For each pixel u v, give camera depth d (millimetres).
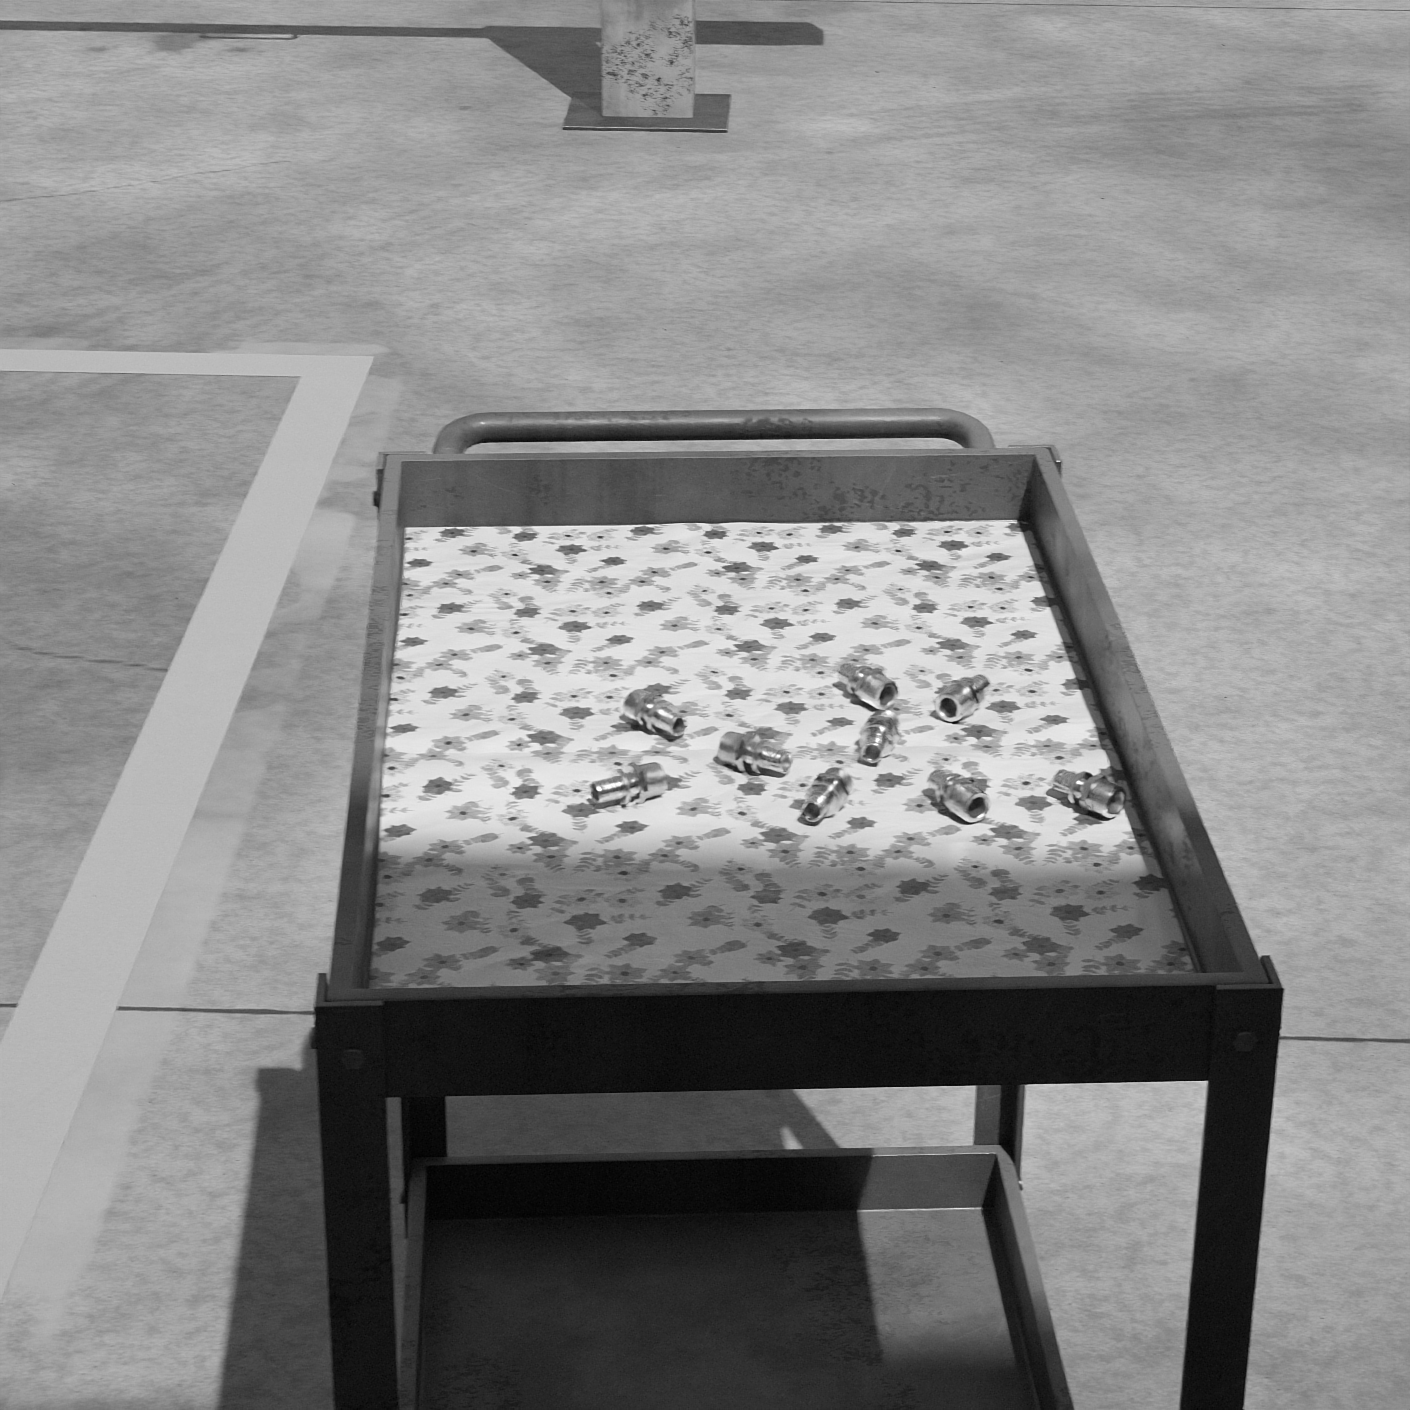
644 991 1664
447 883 1879
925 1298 2545
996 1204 2641
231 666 3996
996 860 1910
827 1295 2547
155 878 3495
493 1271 2573
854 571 2308
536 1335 2497
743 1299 2541
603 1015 1665
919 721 2081
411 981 1776
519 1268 2577
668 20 6263
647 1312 2525
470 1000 1658
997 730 2068
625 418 2441
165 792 3682
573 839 1930
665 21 6264
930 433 2455
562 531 2372
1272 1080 1696
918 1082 1692
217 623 4115
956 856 1914
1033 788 1996
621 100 6334
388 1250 1713
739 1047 1678
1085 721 2082
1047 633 2211
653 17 6262
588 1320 2515
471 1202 2631
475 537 2360
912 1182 2645
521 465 2362
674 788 1992
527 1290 2550
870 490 2384
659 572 2303
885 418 2450
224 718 3860
